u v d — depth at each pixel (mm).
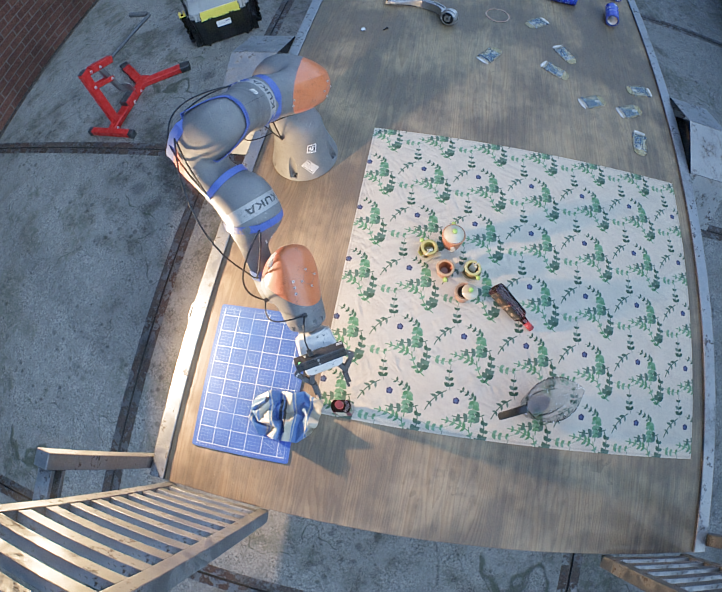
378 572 1483
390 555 1505
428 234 1393
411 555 1501
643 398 1167
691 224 1356
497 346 1254
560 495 1090
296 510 1118
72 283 1982
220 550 766
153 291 1941
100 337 1871
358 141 1541
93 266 2009
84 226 2100
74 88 2541
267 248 1051
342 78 1667
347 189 1469
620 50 1713
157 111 2364
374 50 1724
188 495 1107
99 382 1794
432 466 1145
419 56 1699
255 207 905
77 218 2123
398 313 1305
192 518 883
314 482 1144
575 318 1270
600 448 1127
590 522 1054
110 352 1843
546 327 1266
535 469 1123
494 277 1331
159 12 2787
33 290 1982
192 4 2331
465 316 1291
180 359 1272
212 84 2411
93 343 1862
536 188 1440
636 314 1262
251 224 912
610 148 1497
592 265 1329
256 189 906
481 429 1172
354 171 1494
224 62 2481
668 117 1541
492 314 1289
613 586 1383
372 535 1537
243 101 854
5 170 2321
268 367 1262
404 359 1255
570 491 1092
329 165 1486
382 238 1395
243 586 1475
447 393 1214
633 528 1033
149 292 1940
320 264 1374
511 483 1114
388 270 1355
